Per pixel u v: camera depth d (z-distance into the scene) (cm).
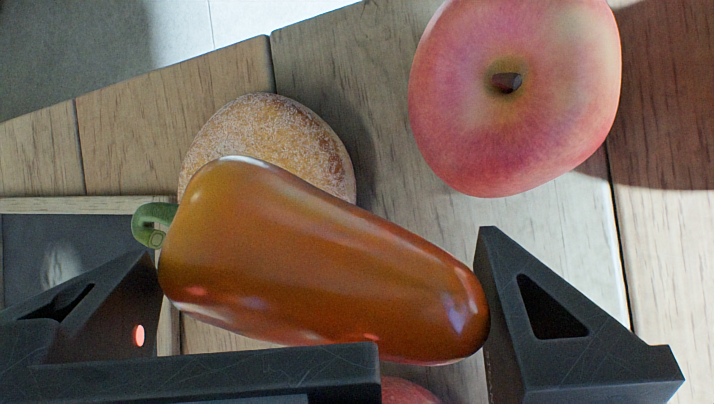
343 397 9.1
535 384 11.2
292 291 12.8
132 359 9.2
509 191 17.6
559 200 21.4
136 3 141.0
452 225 23.3
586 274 21.1
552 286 12.9
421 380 24.1
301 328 13.1
